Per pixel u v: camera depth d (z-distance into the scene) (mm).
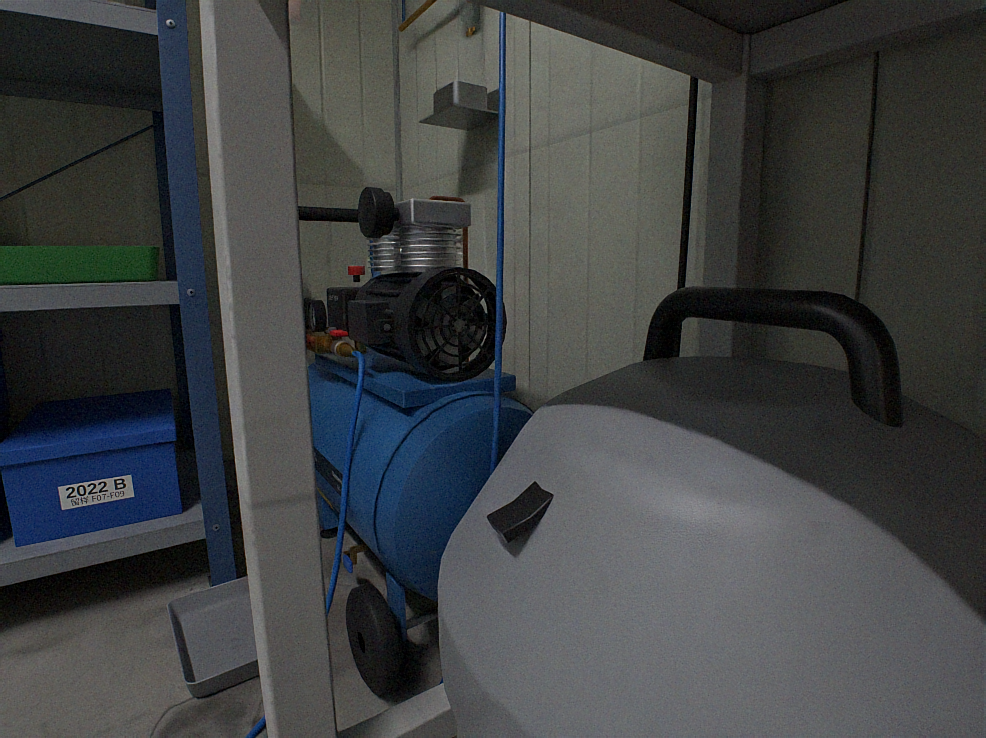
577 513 208
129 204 1011
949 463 189
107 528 750
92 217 979
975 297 426
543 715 181
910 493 174
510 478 260
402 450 568
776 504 175
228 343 290
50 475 703
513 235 955
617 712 168
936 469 185
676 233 668
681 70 492
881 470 182
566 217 834
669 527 184
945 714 145
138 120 999
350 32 1202
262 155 273
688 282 661
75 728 542
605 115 745
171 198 705
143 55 797
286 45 272
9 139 892
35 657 646
